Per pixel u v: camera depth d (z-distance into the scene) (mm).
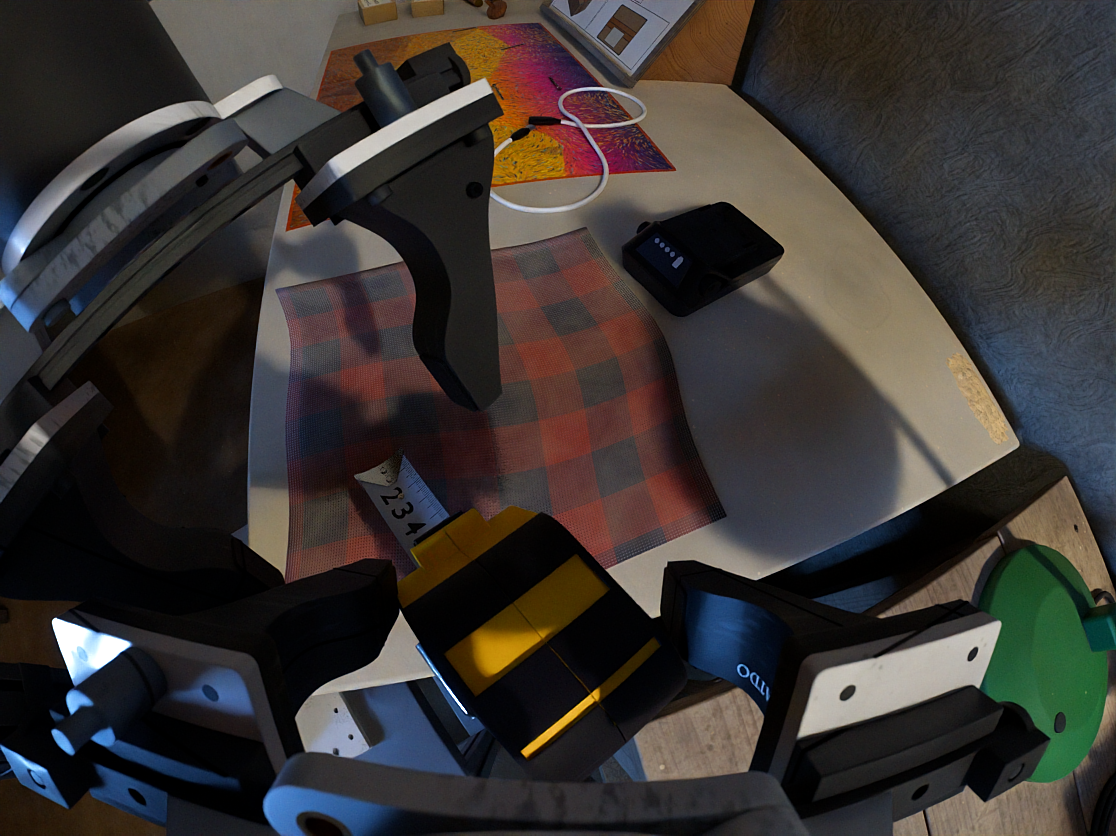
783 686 59
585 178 410
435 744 440
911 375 322
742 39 501
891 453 286
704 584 108
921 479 278
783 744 55
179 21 623
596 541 252
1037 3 169
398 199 93
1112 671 180
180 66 55
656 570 246
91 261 53
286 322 316
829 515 264
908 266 427
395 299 327
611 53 544
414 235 105
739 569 247
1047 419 293
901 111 357
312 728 426
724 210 361
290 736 57
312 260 348
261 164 79
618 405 293
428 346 122
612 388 299
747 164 449
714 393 302
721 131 484
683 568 120
